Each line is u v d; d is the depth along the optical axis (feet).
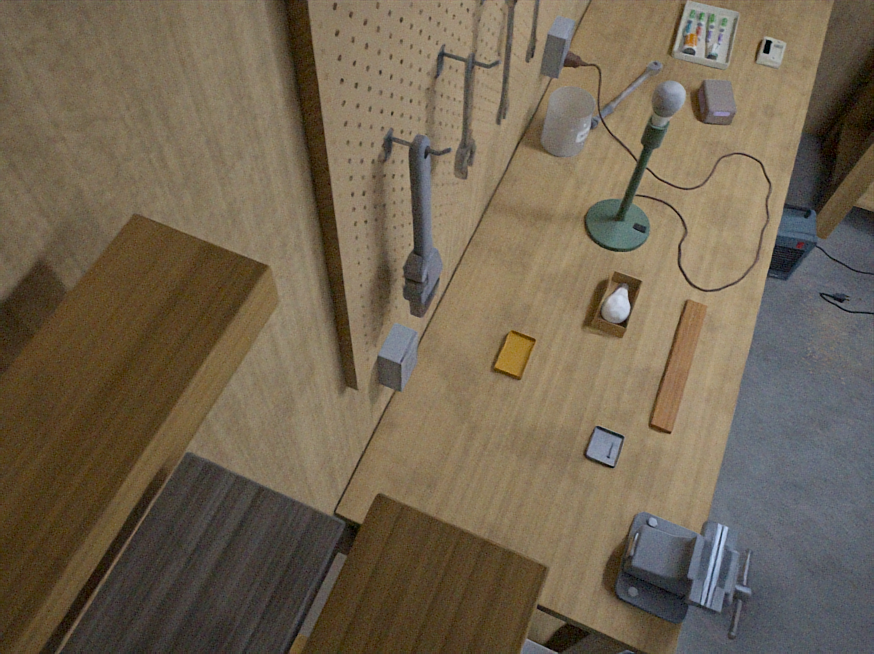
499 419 4.854
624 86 6.434
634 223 5.591
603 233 5.563
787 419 8.100
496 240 5.581
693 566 4.004
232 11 1.637
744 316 5.284
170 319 1.261
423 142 2.649
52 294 1.421
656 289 5.386
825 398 8.235
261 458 2.923
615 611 4.271
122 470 1.128
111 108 1.387
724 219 5.720
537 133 6.138
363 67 2.260
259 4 1.729
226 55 1.678
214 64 1.647
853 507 7.621
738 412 8.131
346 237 2.688
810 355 8.504
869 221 9.499
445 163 3.690
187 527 1.148
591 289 5.376
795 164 9.965
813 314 8.782
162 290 1.290
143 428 1.162
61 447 1.144
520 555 1.137
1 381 1.198
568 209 5.742
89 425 1.163
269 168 2.080
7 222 1.249
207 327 1.255
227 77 1.714
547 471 4.683
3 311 1.316
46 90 1.225
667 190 5.855
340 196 2.480
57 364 1.215
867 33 8.856
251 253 2.169
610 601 4.298
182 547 1.133
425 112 3.047
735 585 4.164
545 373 5.029
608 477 4.670
